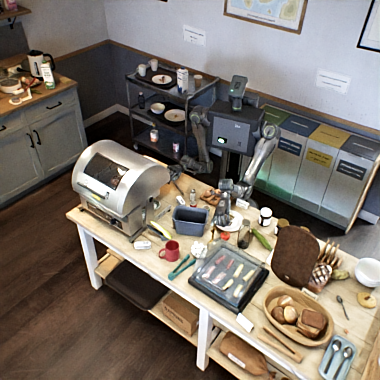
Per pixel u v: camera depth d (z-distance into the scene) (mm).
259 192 3864
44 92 3414
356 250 3329
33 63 3490
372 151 3012
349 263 2228
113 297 2912
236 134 2615
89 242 2633
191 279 2066
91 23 4163
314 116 3372
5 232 3379
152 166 2164
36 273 3064
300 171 3393
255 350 2269
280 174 3546
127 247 2268
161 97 4252
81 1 3968
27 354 2590
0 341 2655
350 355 1813
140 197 2199
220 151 4263
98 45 4336
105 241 2323
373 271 2133
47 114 3487
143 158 2240
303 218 3601
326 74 3118
